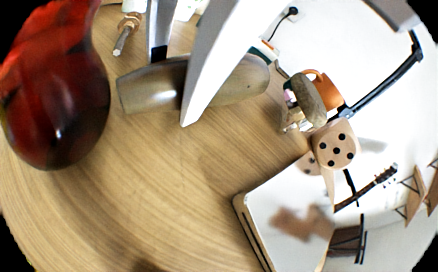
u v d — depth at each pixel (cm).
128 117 7.2
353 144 14.2
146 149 7.1
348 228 90.7
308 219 9.5
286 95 13.7
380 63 21.8
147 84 5.6
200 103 6.3
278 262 6.0
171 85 6.2
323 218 11.1
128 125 7.0
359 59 27.7
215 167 9.1
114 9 10.8
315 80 20.7
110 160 5.7
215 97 8.2
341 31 24.8
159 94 6.2
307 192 11.1
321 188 13.3
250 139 12.3
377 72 25.1
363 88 33.6
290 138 17.0
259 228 6.7
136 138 7.0
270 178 9.6
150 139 7.5
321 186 13.5
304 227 8.8
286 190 9.5
